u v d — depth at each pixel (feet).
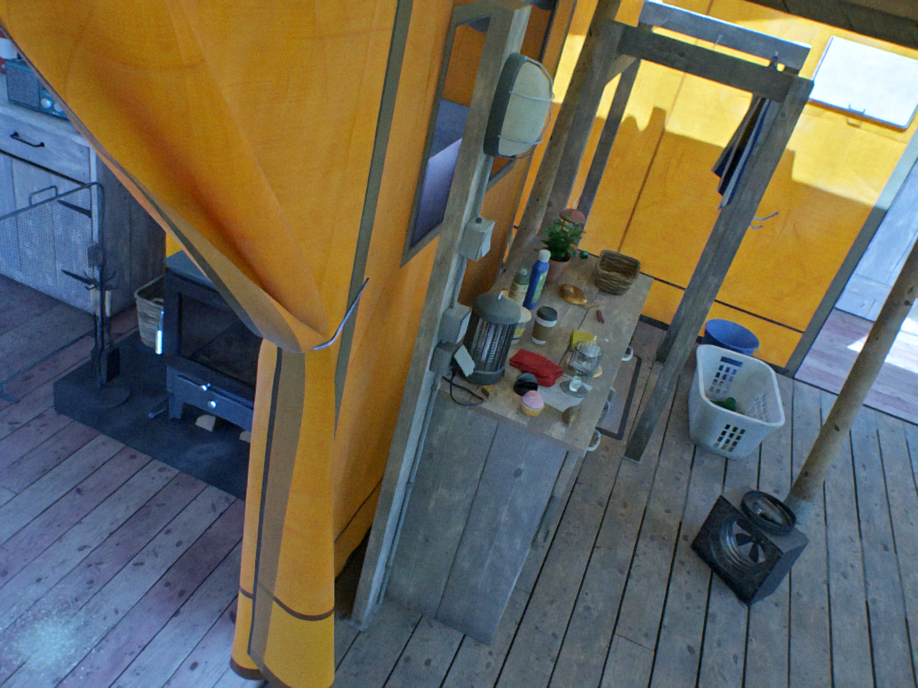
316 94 4.085
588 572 9.497
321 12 3.755
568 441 6.724
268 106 3.863
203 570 8.341
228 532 8.826
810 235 13.282
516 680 8.061
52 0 2.372
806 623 9.578
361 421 7.048
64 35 2.513
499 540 7.581
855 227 12.976
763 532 9.268
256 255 3.769
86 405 9.950
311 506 5.505
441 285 5.960
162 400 10.359
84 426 9.687
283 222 3.724
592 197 13.039
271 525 5.732
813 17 9.923
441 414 7.138
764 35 11.004
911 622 9.982
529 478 7.105
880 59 11.744
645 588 9.481
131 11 2.459
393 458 6.945
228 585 8.253
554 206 10.171
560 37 8.687
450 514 7.658
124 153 3.129
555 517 10.157
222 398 9.432
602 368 7.813
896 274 16.801
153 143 3.099
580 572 9.469
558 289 9.013
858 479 12.331
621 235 14.482
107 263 11.073
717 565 9.887
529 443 6.928
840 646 9.389
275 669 6.234
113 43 2.524
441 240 5.786
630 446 11.401
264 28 3.509
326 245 4.994
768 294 13.987
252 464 5.734
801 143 12.698
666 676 8.497
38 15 2.410
